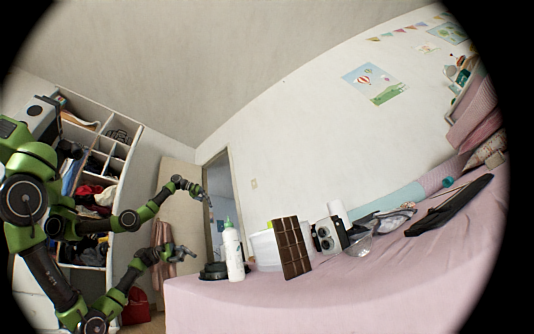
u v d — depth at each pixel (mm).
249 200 1486
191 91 1675
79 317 105
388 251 168
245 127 1906
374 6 635
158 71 1289
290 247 287
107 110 1045
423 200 437
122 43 826
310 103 1328
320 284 175
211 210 4589
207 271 396
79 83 909
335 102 1138
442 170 373
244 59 1422
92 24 477
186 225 1672
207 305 223
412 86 629
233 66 1486
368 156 855
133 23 700
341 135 1039
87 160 799
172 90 1580
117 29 671
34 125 150
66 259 422
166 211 1575
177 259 453
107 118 1122
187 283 334
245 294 216
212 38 1122
